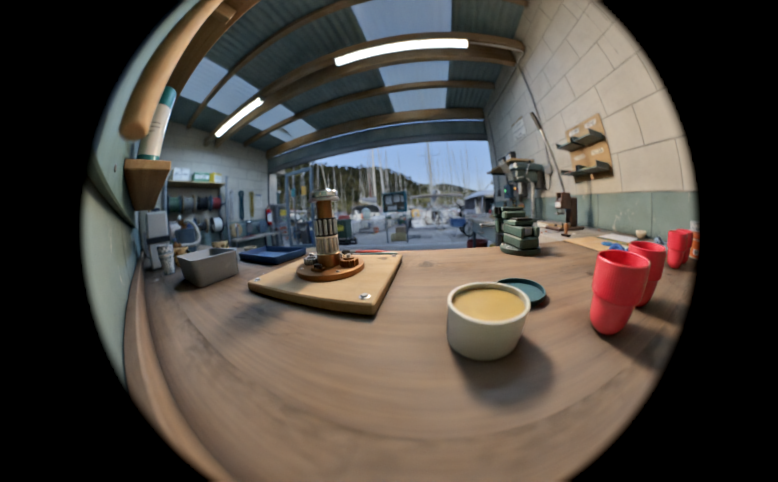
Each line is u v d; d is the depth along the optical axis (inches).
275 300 10.39
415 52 46.48
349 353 6.06
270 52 37.47
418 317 8.63
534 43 22.08
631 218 11.57
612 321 2.30
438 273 14.94
